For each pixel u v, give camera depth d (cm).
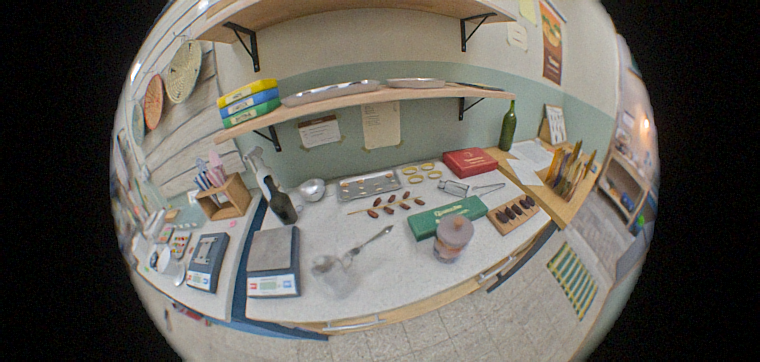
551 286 68.1
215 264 26.4
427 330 73.4
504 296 79.8
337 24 39.8
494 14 30.6
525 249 84.4
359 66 50.2
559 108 86.1
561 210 40.4
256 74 40.3
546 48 56.0
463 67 58.1
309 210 55.3
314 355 57.0
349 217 52.0
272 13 24.5
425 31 47.2
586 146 73.0
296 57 42.4
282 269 32.7
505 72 62.8
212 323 46.0
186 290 16.1
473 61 57.2
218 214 45.6
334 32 41.2
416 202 53.8
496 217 44.1
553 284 68.4
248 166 56.5
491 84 65.2
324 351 61.0
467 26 47.4
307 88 49.4
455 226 32.4
